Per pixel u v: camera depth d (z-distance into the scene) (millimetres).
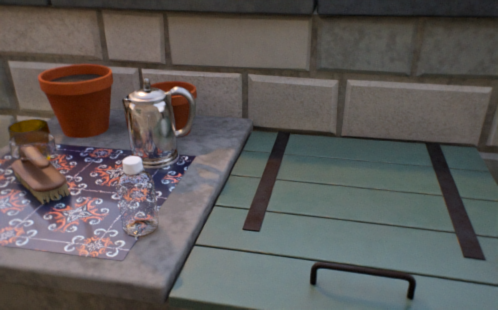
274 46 1157
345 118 1208
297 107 1216
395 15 1053
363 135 1213
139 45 1234
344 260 735
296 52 1152
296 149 1108
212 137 1138
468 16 1024
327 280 694
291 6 1085
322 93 1184
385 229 810
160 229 788
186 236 770
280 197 909
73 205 859
